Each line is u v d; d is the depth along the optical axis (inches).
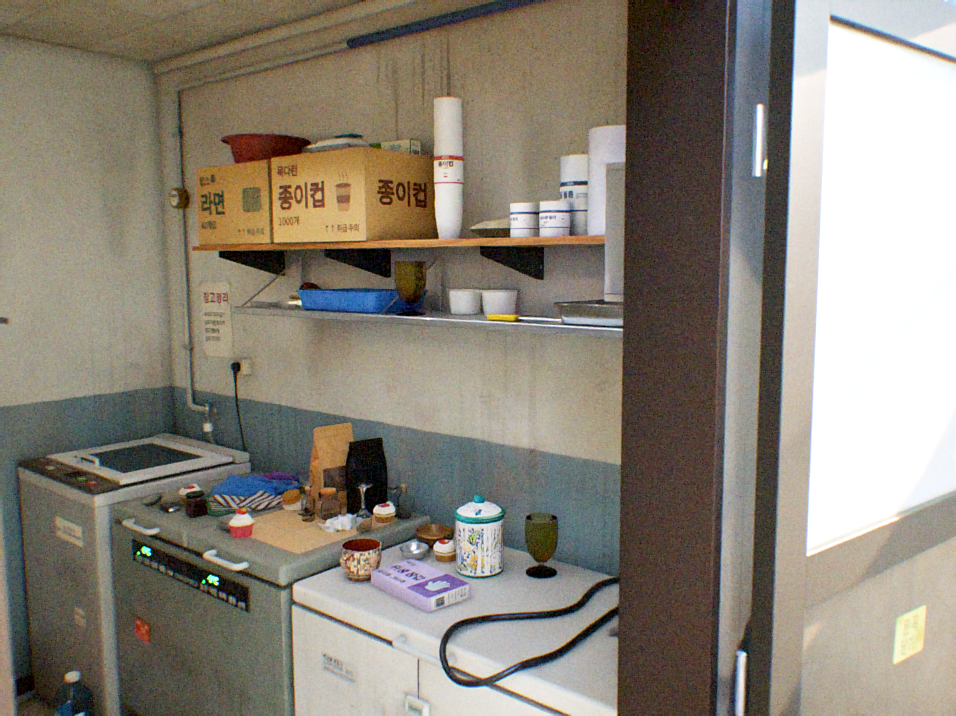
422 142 97.49
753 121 42.44
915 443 54.45
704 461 45.90
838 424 47.97
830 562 47.71
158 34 115.52
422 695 70.48
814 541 47.44
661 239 46.32
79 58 123.73
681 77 44.68
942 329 55.48
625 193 47.50
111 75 127.56
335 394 111.90
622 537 49.77
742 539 49.47
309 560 84.84
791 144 41.47
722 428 45.88
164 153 133.71
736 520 48.55
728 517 47.60
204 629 92.42
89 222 126.57
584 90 82.84
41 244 121.45
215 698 92.27
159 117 133.67
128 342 132.65
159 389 137.31
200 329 131.71
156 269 135.42
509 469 93.60
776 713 45.38
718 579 46.93
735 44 43.66
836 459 48.19
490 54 89.92
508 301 85.55
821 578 47.23
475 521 81.41
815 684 48.98
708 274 44.73
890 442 52.23
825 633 49.19
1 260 117.47
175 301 135.73
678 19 44.49
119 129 129.11
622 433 49.10
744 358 47.76
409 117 98.45
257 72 116.29
